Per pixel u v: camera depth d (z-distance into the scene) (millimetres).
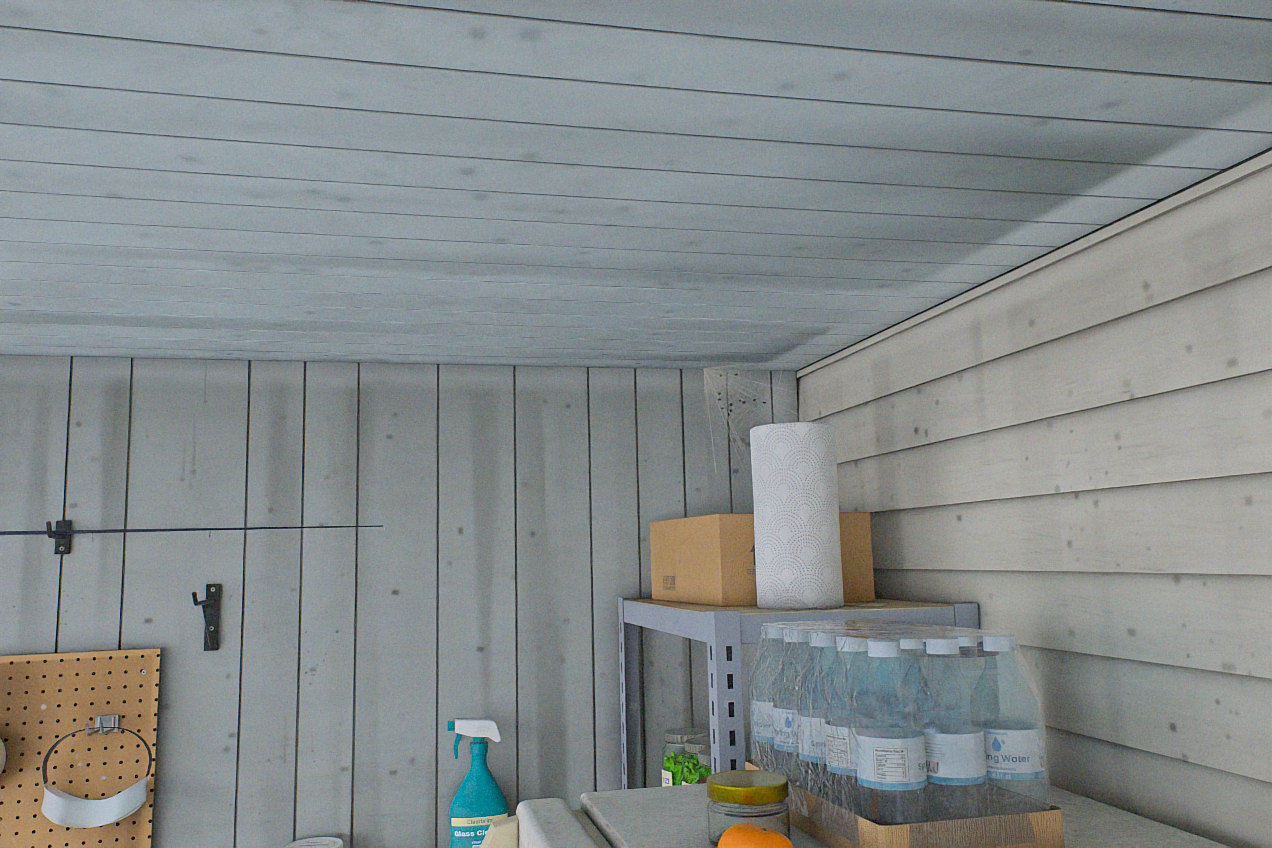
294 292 1480
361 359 1973
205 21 745
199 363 1933
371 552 1957
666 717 2042
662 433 2119
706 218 1195
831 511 1550
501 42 781
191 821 1829
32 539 1832
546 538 2035
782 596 1525
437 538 1992
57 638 1824
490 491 2023
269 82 839
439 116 910
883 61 827
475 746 1878
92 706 1797
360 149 980
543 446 2059
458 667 1965
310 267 1357
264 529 1920
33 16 738
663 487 2104
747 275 1443
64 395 1874
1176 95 908
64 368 1880
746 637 1440
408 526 1979
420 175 1043
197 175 1034
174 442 1905
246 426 1937
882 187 1109
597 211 1162
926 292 1564
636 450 2105
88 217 1152
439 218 1174
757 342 1900
